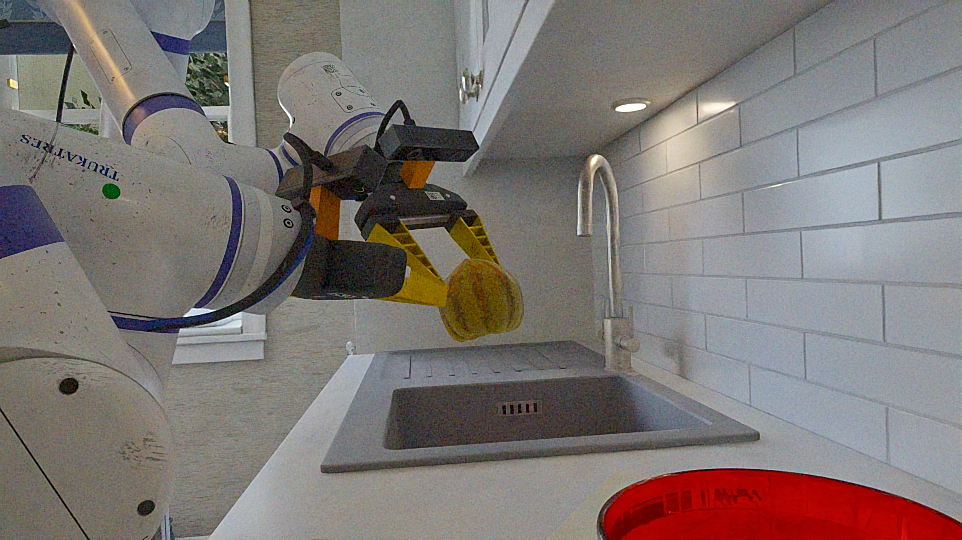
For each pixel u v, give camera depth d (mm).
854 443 667
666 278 1152
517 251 1619
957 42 519
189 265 404
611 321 1132
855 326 657
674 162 1093
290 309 2237
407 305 1593
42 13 2236
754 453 675
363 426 830
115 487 239
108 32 806
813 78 706
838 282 682
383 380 1161
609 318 1141
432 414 1084
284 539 512
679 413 866
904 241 585
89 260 365
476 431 1091
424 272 635
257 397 2230
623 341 1084
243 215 427
